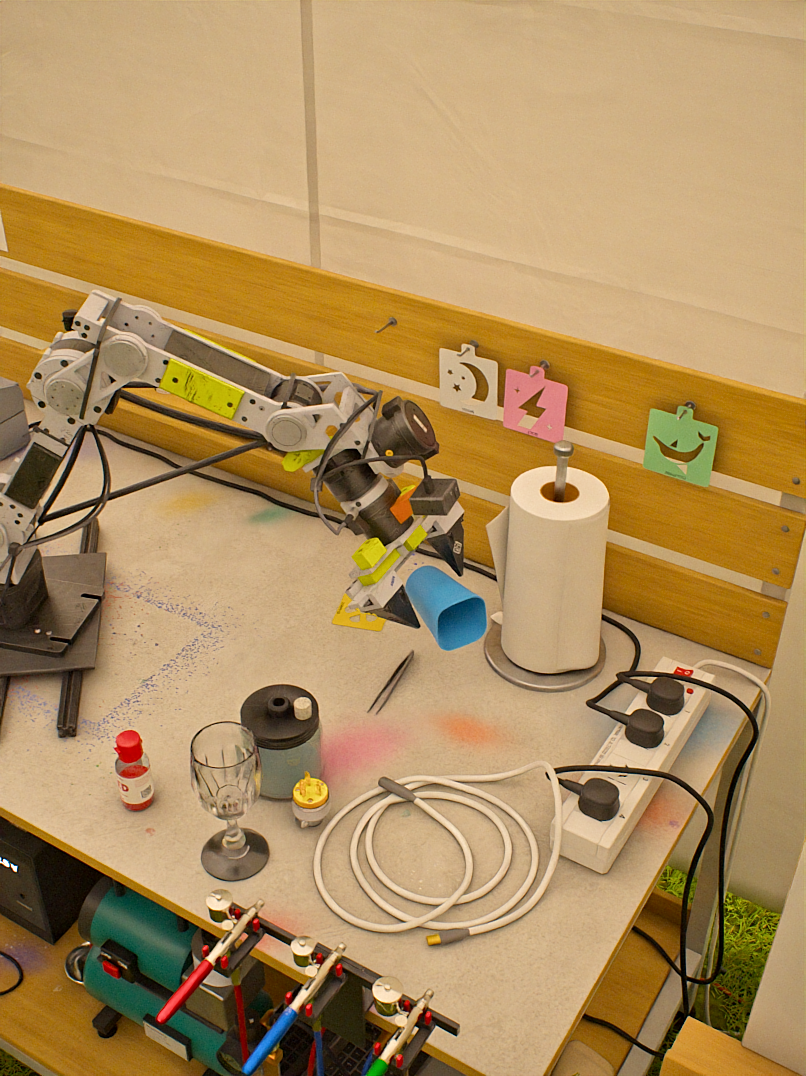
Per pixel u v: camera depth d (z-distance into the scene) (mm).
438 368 1581
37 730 1459
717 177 1491
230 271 1683
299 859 1310
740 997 2048
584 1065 1621
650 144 1514
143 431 1947
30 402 2060
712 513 1476
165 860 1308
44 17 1913
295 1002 1080
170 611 1633
